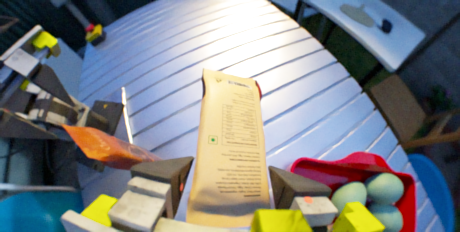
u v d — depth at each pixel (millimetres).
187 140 303
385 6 645
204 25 441
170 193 74
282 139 293
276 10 461
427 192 748
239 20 441
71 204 650
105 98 347
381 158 201
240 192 117
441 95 757
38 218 419
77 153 282
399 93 681
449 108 737
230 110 148
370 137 279
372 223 51
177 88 351
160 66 393
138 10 548
